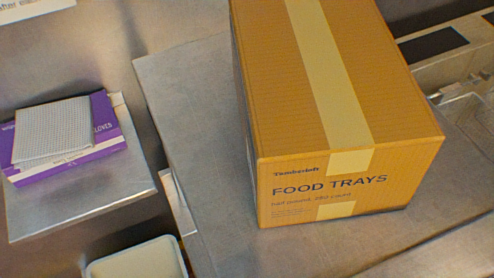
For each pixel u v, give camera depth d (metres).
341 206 0.541
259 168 0.449
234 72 0.693
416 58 1.052
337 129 0.458
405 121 0.462
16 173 0.860
